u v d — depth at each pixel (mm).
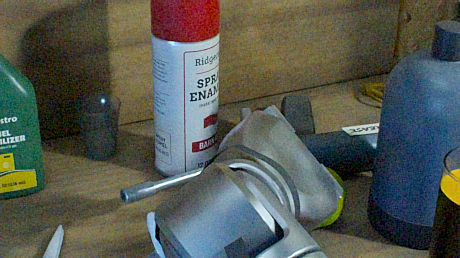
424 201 610
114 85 802
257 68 875
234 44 846
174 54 667
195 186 339
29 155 678
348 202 699
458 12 1020
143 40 793
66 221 664
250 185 340
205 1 649
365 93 907
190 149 713
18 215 670
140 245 635
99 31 766
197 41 662
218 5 668
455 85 571
